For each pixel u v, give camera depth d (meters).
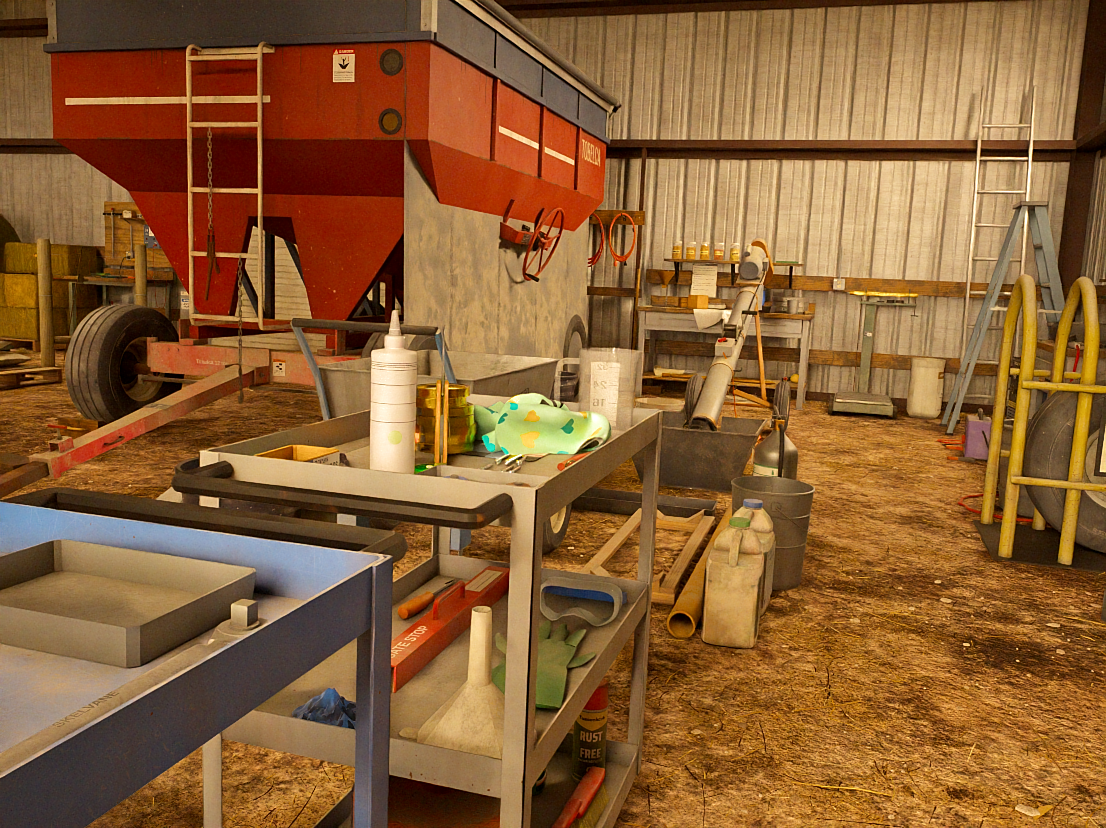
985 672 2.811
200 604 0.680
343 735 1.215
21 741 0.527
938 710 2.540
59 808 0.439
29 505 0.910
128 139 5.500
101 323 5.751
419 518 1.026
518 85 6.048
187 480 1.112
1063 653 2.987
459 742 1.207
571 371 8.280
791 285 9.109
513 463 1.466
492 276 6.321
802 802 2.056
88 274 11.297
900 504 4.983
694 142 9.228
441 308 5.571
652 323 8.947
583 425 1.599
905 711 2.525
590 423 1.615
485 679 1.244
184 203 5.900
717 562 2.892
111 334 5.725
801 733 2.374
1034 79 8.477
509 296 6.659
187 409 5.066
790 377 9.149
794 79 9.072
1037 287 8.504
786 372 9.450
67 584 0.769
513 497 1.099
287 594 0.773
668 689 2.595
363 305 8.715
